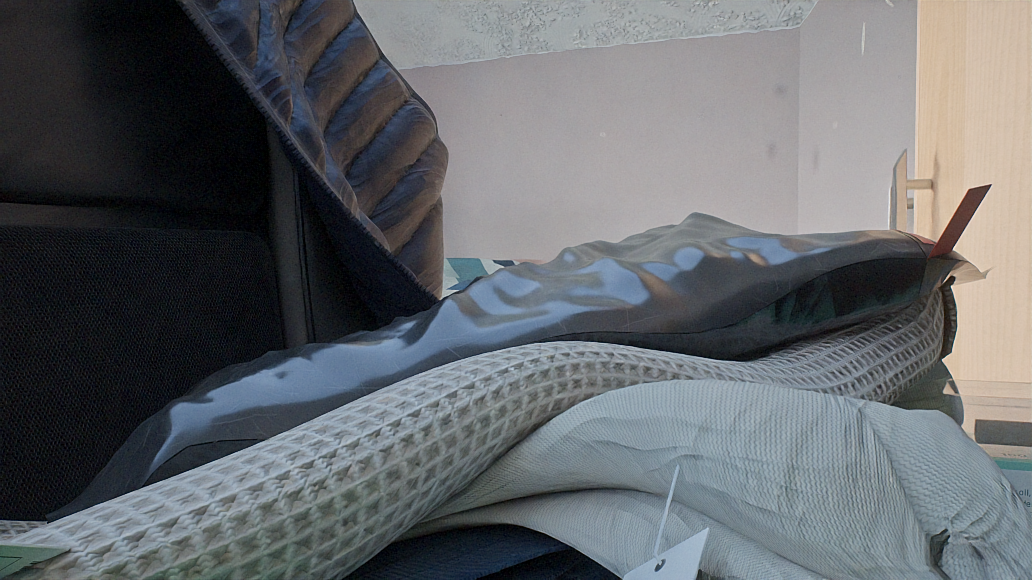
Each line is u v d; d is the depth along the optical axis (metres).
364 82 0.679
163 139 0.578
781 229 2.853
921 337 0.449
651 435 0.240
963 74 0.987
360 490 0.215
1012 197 0.879
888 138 2.458
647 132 3.029
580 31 3.066
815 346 0.406
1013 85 0.878
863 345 0.419
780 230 2.855
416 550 0.272
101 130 0.540
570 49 3.136
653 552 0.240
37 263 0.502
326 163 0.587
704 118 2.945
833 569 0.217
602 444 0.250
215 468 0.209
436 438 0.233
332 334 0.683
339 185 0.581
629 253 0.424
